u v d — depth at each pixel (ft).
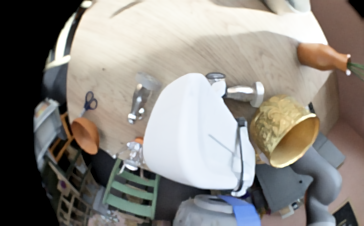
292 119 0.481
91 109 0.495
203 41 0.476
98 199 4.301
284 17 0.378
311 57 0.433
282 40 0.493
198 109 0.190
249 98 0.606
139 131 0.738
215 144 0.267
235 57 0.556
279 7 0.278
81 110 0.461
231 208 0.265
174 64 0.526
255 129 0.704
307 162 1.262
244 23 0.426
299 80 0.688
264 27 0.441
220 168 0.236
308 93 0.776
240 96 0.598
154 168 0.196
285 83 0.696
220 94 0.363
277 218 3.493
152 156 0.183
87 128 0.438
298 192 2.560
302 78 0.679
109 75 0.435
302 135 0.728
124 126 0.682
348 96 1.582
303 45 0.457
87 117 0.523
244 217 0.231
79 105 0.428
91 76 0.370
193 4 0.321
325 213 0.581
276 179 3.520
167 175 0.178
